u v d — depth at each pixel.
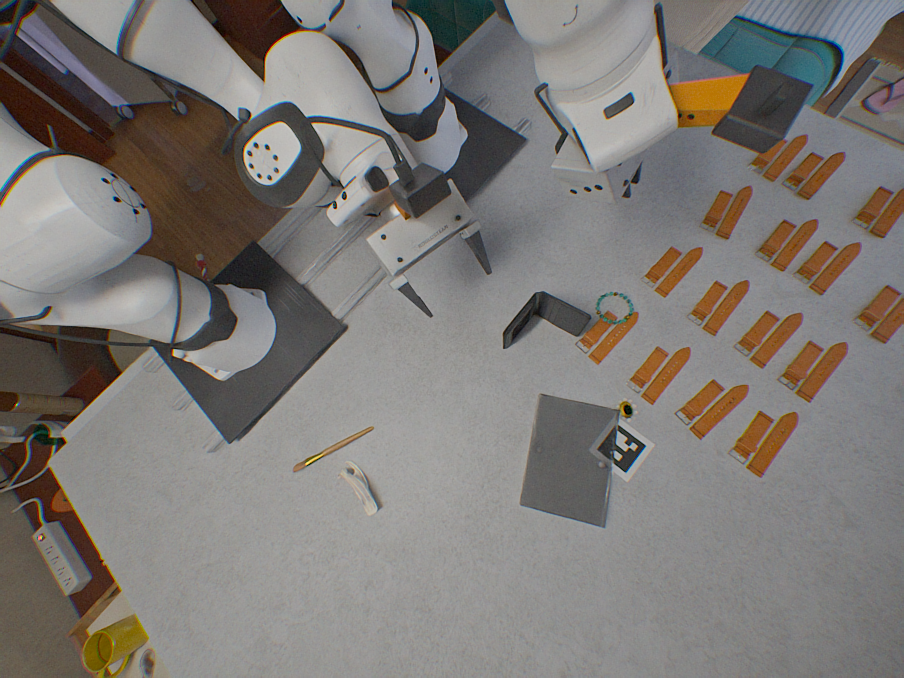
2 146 0.328
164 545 0.639
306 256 0.750
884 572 0.490
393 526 0.593
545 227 0.690
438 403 0.634
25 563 1.015
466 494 0.590
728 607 0.505
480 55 0.819
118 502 0.672
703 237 0.642
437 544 0.577
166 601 0.614
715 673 0.489
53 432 0.993
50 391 1.541
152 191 2.028
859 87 1.582
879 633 0.475
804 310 0.588
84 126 2.080
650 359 0.598
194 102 2.161
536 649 0.524
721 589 0.511
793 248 0.612
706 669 0.491
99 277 0.451
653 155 0.696
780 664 0.482
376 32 0.457
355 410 0.652
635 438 0.575
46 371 1.611
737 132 0.264
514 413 0.611
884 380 0.547
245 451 0.662
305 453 0.645
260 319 0.658
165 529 0.646
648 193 0.677
